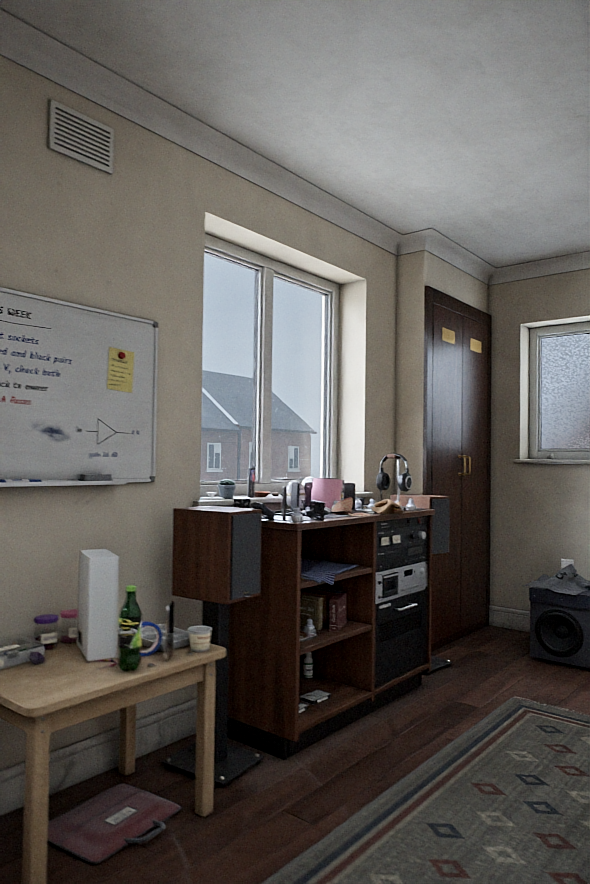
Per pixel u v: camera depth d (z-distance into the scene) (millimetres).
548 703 2907
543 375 4336
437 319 3754
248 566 2236
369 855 1755
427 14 1875
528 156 2729
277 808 1995
